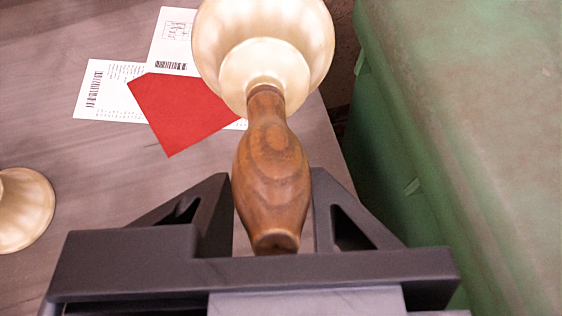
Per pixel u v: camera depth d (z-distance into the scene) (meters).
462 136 0.252
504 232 0.232
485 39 0.260
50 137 0.421
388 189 0.452
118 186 0.403
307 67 0.196
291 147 0.131
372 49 0.345
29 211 0.373
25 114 0.430
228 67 0.192
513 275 0.228
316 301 0.085
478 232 0.246
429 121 0.270
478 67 0.257
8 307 0.361
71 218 0.391
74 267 0.093
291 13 0.212
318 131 0.427
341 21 0.731
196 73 0.448
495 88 0.250
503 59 0.253
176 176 0.407
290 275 0.087
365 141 0.488
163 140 0.420
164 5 0.484
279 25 0.201
